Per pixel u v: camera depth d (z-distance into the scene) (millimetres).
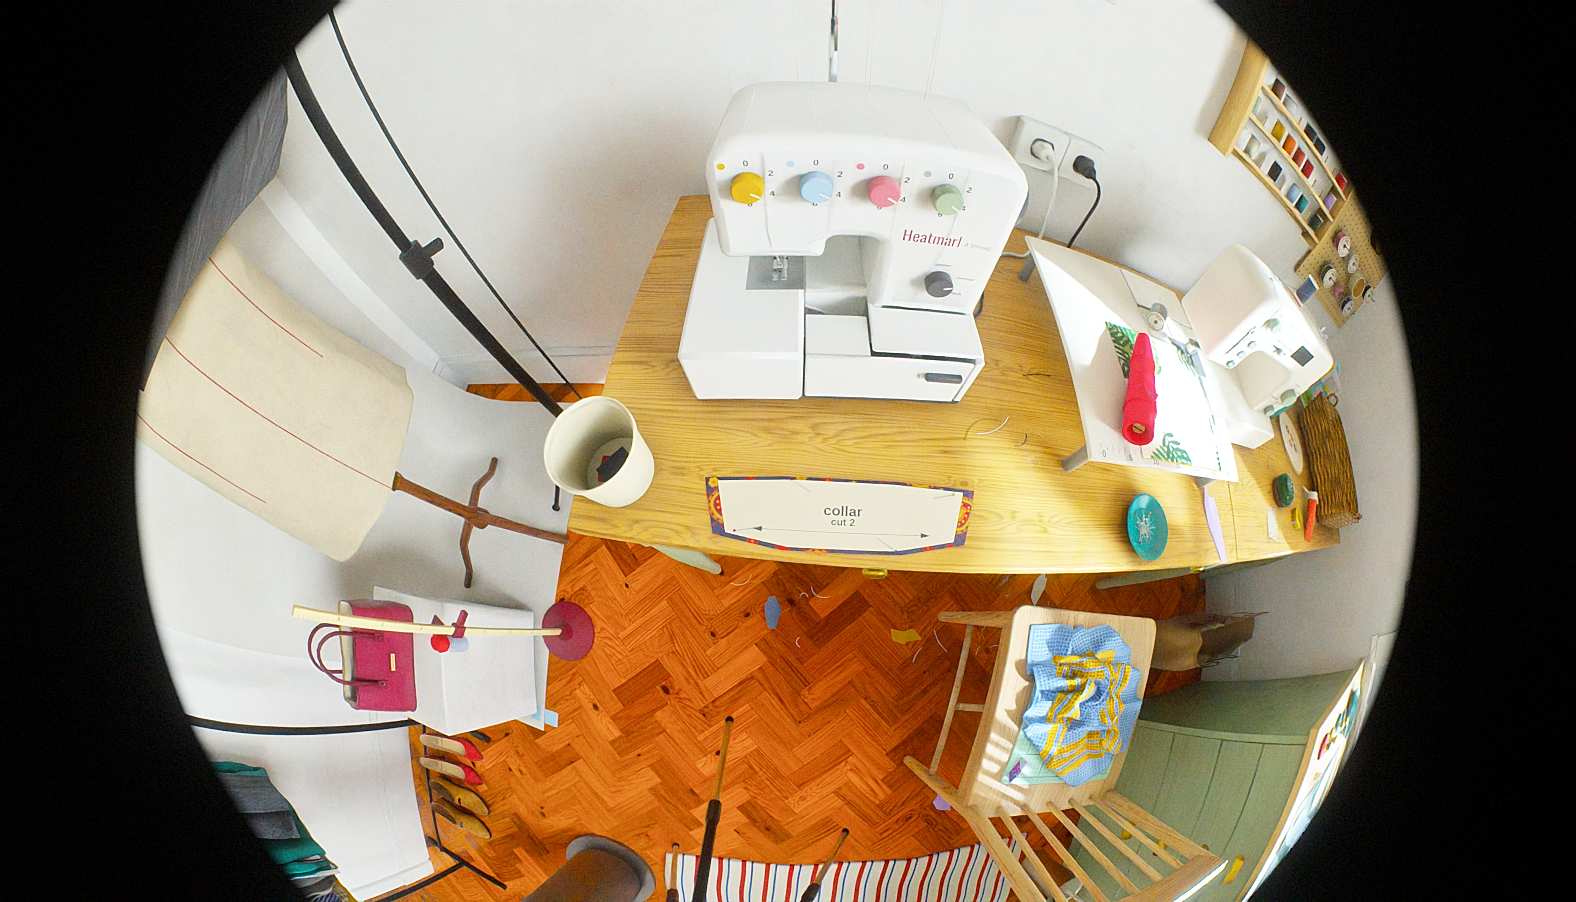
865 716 982
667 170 601
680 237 579
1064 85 303
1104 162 381
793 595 1110
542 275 867
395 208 546
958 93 390
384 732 785
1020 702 581
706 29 333
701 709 1005
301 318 321
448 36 206
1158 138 293
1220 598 877
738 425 460
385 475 562
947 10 254
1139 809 352
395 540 1008
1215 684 708
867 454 442
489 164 521
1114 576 1055
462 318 477
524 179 579
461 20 187
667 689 1027
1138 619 604
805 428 455
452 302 443
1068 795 488
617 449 452
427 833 729
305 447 362
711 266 424
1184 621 819
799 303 400
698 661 1054
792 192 267
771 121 231
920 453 440
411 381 1067
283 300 267
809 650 1056
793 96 253
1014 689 592
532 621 1085
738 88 440
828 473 437
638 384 485
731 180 257
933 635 1050
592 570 1150
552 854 790
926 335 379
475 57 278
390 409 569
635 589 1128
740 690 1023
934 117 238
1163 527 377
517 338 1138
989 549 400
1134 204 448
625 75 400
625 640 1077
